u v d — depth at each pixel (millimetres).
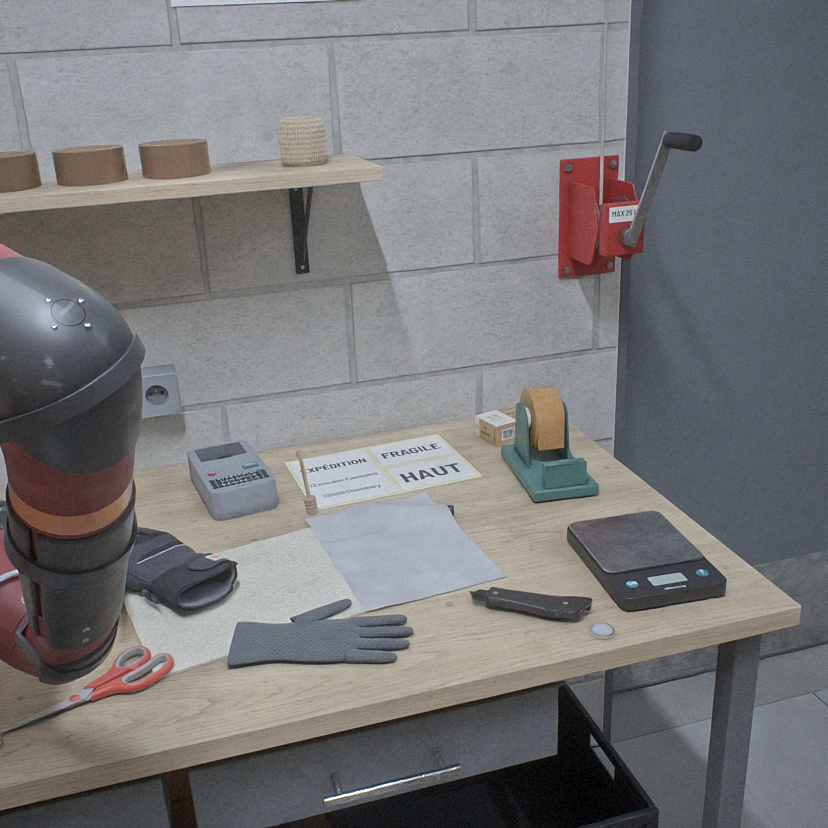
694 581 1228
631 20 1674
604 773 1696
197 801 1081
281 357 1711
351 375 1764
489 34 1617
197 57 1499
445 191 1689
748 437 2272
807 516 2414
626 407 2143
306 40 1538
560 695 1845
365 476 1626
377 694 1079
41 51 1436
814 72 1983
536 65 1656
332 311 1708
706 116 1949
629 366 2107
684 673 2484
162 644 1185
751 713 1290
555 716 1191
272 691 1093
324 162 1506
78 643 811
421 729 1137
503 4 1603
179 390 1678
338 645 1152
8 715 1076
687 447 2231
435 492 1559
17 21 1412
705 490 2291
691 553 1284
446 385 1823
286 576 1324
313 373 1739
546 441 1554
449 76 1620
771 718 2336
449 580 1298
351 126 1603
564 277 1808
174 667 1139
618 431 1972
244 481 1512
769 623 1198
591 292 1843
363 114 1601
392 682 1098
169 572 1257
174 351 1652
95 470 625
